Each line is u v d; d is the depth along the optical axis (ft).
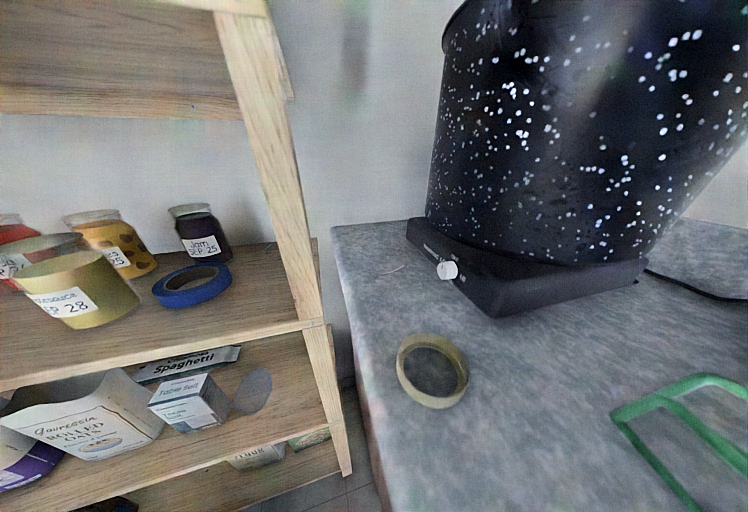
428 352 0.752
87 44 0.619
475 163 0.758
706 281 1.081
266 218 1.740
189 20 0.499
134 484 1.359
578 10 0.475
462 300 1.007
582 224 0.656
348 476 2.527
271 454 2.235
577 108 0.539
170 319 1.019
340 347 2.911
